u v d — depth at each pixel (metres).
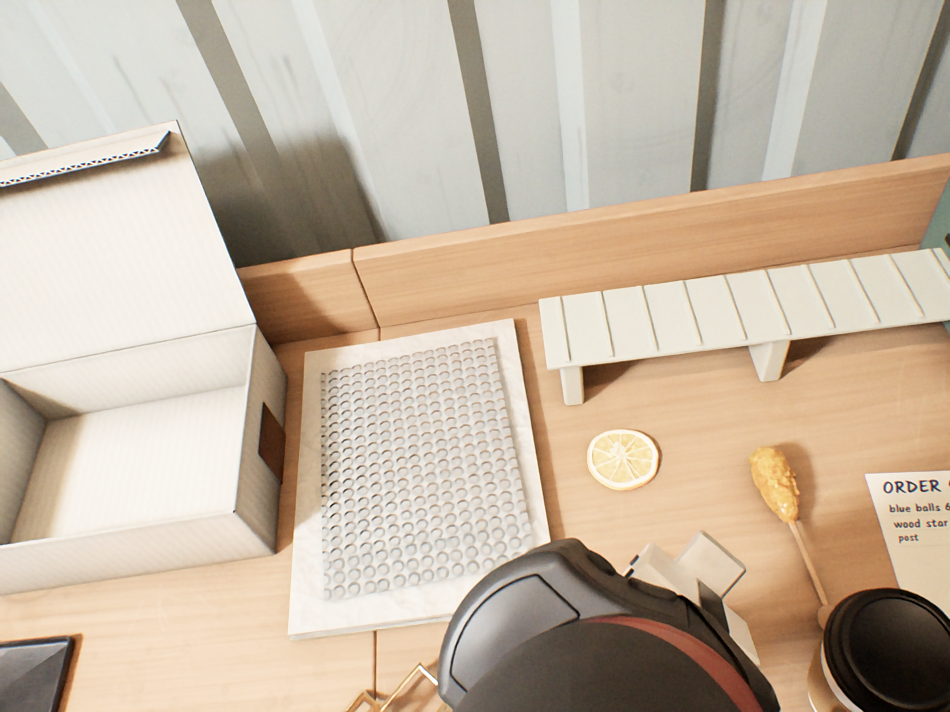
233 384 0.635
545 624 0.216
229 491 0.569
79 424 0.639
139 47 0.518
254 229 0.662
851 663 0.330
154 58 0.525
